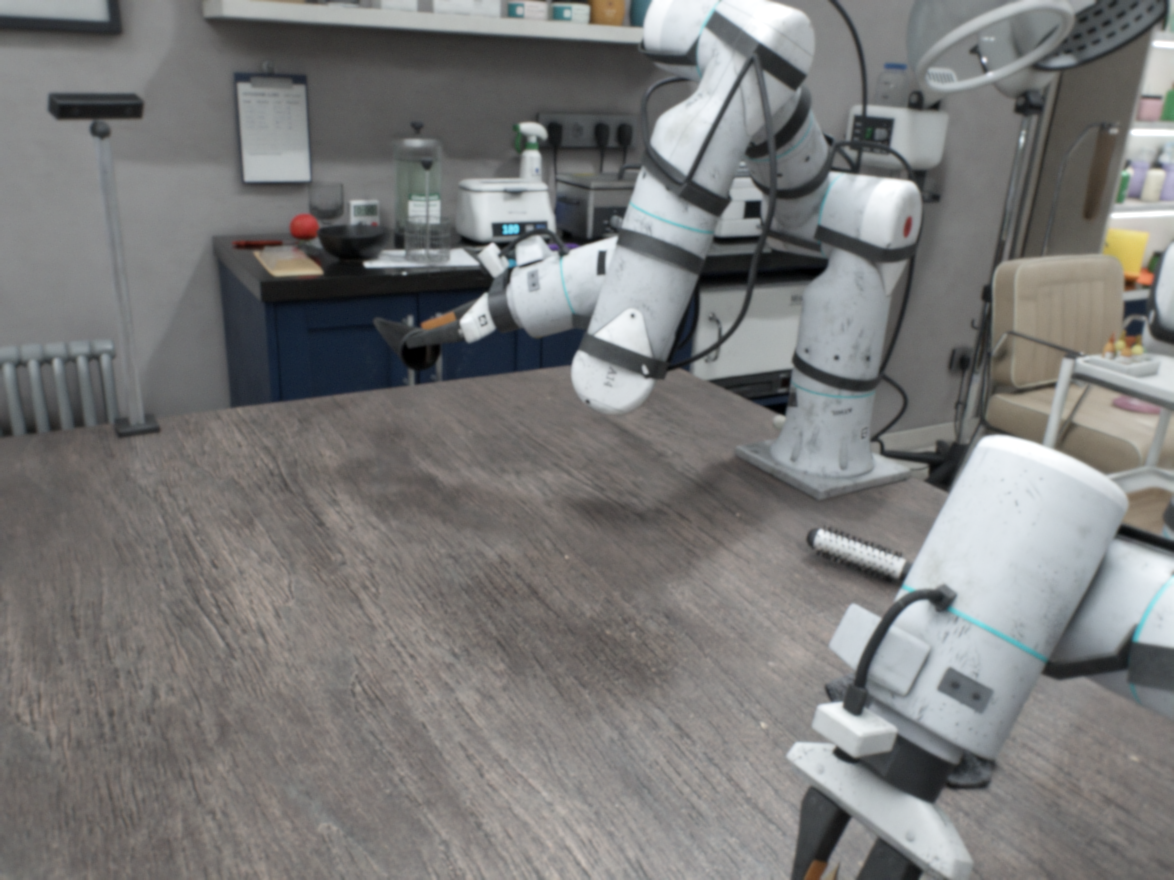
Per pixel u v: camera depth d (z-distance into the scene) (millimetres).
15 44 1946
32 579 1098
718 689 966
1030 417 2759
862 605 1133
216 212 2235
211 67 2128
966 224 3442
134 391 1508
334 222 2372
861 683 596
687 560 1215
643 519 1318
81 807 778
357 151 2340
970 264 3523
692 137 1050
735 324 1085
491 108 2464
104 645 986
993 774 868
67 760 827
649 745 882
